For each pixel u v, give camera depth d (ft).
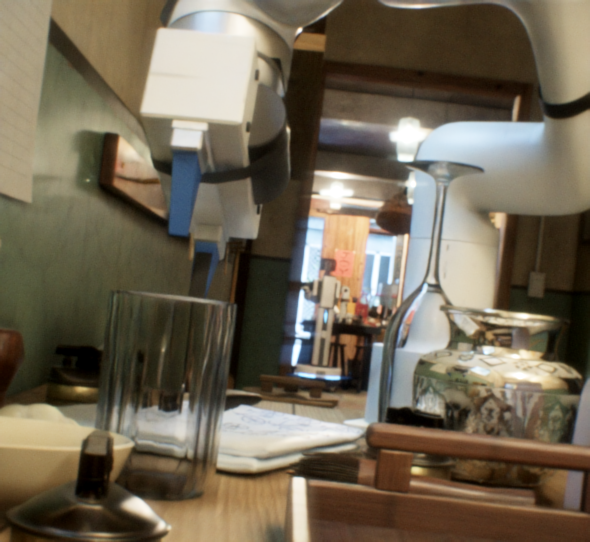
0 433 1.611
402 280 44.511
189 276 7.518
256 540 1.486
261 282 16.889
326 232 47.222
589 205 2.883
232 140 1.793
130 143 4.390
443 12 17.007
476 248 2.973
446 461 1.984
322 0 1.950
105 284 4.190
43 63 2.837
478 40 16.996
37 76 2.794
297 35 2.146
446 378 2.110
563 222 16.921
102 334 4.254
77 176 3.444
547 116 2.707
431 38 16.996
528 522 1.567
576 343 16.324
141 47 4.406
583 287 16.315
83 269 3.719
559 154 2.751
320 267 38.119
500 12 17.007
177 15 2.001
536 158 2.836
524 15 2.568
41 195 3.000
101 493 1.152
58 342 3.449
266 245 16.908
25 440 1.616
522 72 16.983
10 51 2.530
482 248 2.982
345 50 16.990
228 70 1.782
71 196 3.390
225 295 11.843
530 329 2.118
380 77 16.964
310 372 37.012
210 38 1.809
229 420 2.442
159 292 5.924
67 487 1.178
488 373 2.069
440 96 28.142
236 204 2.015
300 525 1.249
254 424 2.450
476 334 2.147
